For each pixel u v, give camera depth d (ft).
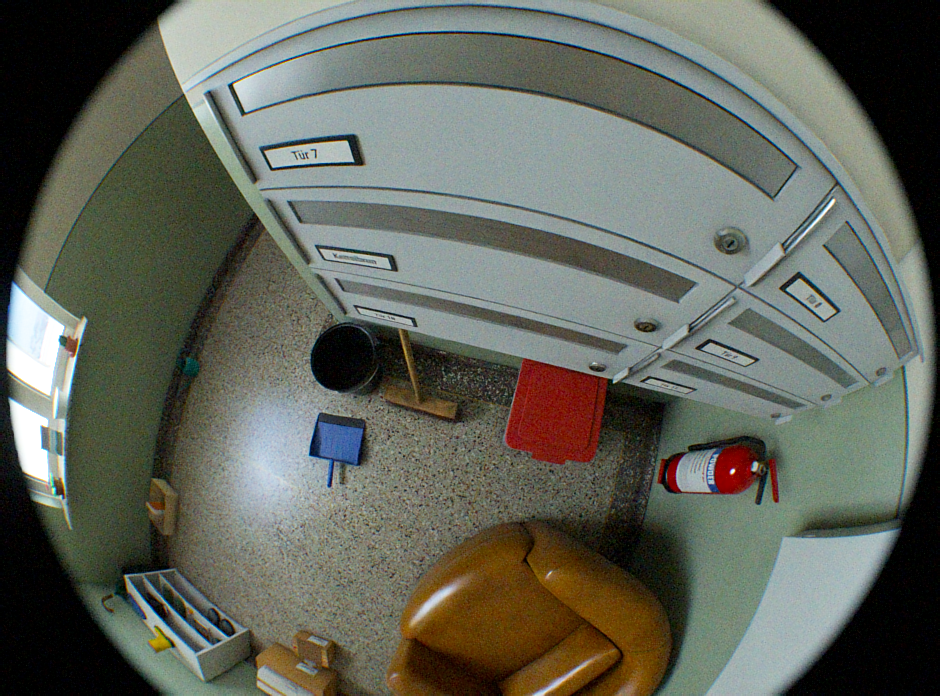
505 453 4.348
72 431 1.406
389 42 0.269
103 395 2.373
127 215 2.219
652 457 4.090
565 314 0.924
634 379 1.247
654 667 1.333
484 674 2.163
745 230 0.393
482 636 2.361
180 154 2.830
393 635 3.284
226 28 0.403
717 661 0.886
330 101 0.379
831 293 0.348
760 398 1.015
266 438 4.334
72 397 1.505
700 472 2.257
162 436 4.046
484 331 1.200
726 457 1.965
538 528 3.396
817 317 0.438
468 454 4.344
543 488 4.171
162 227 3.218
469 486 4.190
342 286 1.153
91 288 1.829
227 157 1.490
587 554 2.245
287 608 3.286
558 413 3.168
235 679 1.568
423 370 4.749
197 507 3.764
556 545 2.555
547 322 1.003
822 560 0.466
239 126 0.408
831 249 0.270
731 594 1.389
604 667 1.610
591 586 1.983
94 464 1.885
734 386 1.016
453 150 0.475
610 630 1.798
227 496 3.927
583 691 1.669
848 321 0.358
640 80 0.250
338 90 0.363
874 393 0.604
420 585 3.122
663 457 3.830
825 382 0.649
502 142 0.437
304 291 5.234
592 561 2.158
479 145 0.454
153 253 3.207
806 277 0.377
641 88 0.262
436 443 4.393
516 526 3.625
